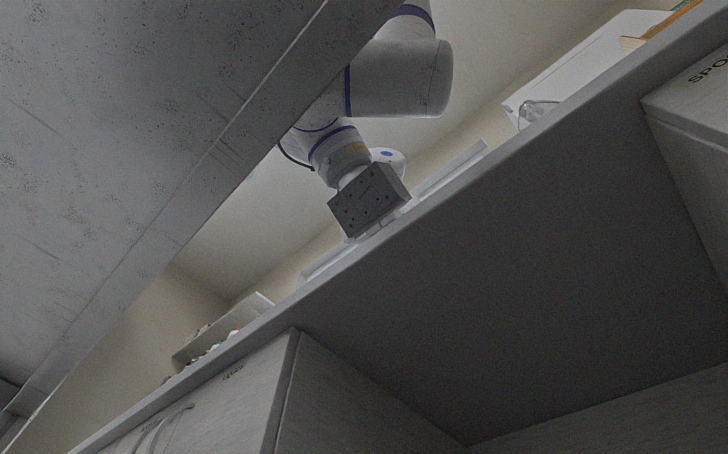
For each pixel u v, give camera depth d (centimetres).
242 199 228.8
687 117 28.2
